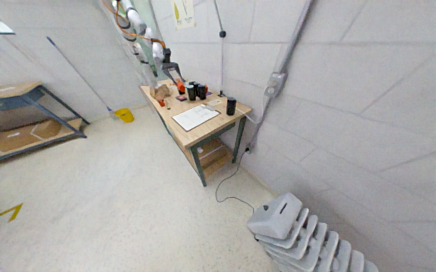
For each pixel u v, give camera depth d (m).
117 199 1.102
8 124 1.597
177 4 0.851
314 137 0.529
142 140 1.744
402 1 0.247
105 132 1.934
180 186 1.177
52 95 1.661
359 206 0.517
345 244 0.427
